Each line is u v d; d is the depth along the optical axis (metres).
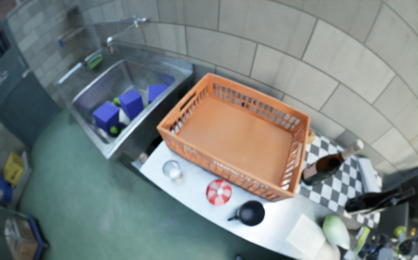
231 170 0.429
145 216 1.179
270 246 0.407
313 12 0.338
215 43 0.672
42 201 0.979
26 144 1.219
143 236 1.069
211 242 1.092
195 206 0.489
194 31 0.669
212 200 0.438
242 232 0.440
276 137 0.640
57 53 1.317
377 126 0.437
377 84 0.339
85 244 0.883
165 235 1.100
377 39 0.236
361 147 0.283
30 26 0.593
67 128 1.654
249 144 0.617
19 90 0.880
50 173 1.228
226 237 1.121
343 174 0.548
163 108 0.861
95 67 0.959
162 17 0.674
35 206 0.893
